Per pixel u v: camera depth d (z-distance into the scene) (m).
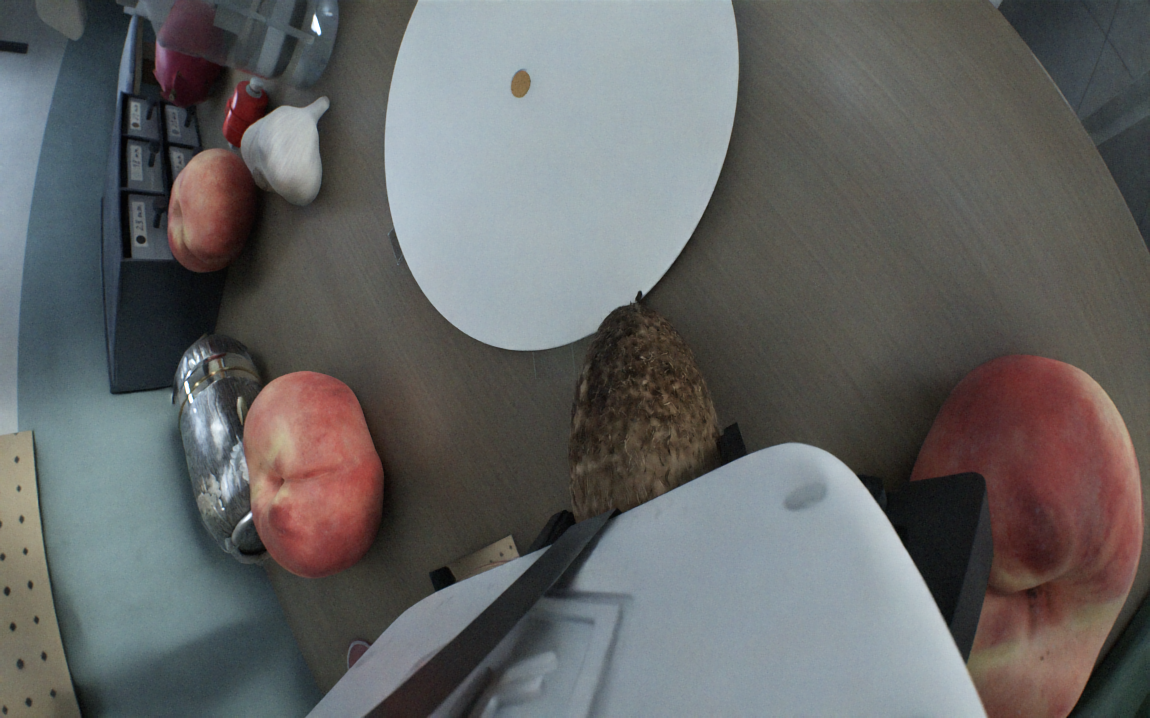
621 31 0.166
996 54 0.102
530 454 0.206
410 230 0.231
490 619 0.053
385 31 0.244
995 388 0.078
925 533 0.055
